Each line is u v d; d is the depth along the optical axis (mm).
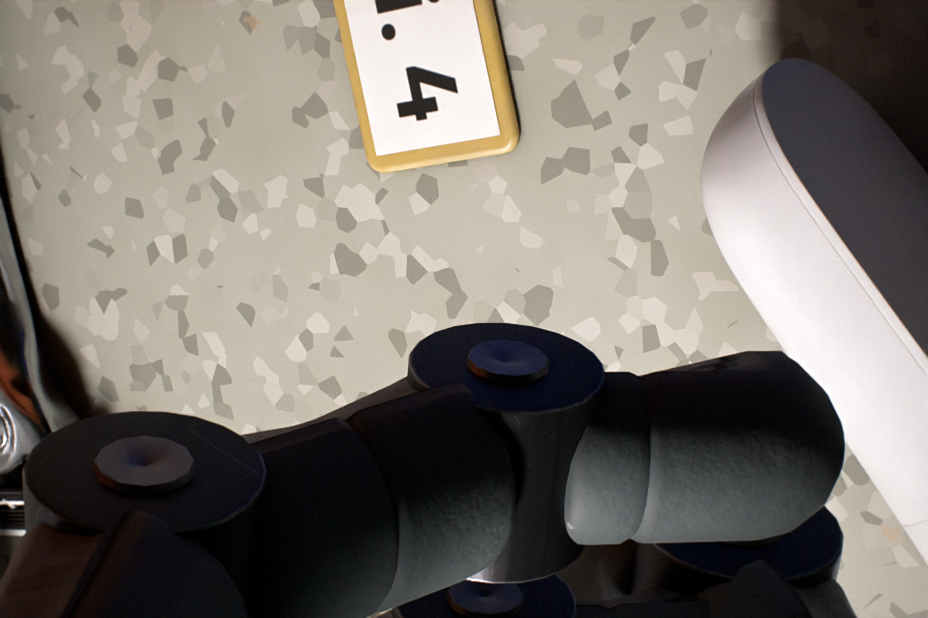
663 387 126
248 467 110
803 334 235
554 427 122
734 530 128
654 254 282
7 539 365
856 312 228
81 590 97
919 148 258
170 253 327
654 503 126
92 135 330
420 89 292
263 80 309
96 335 340
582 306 290
